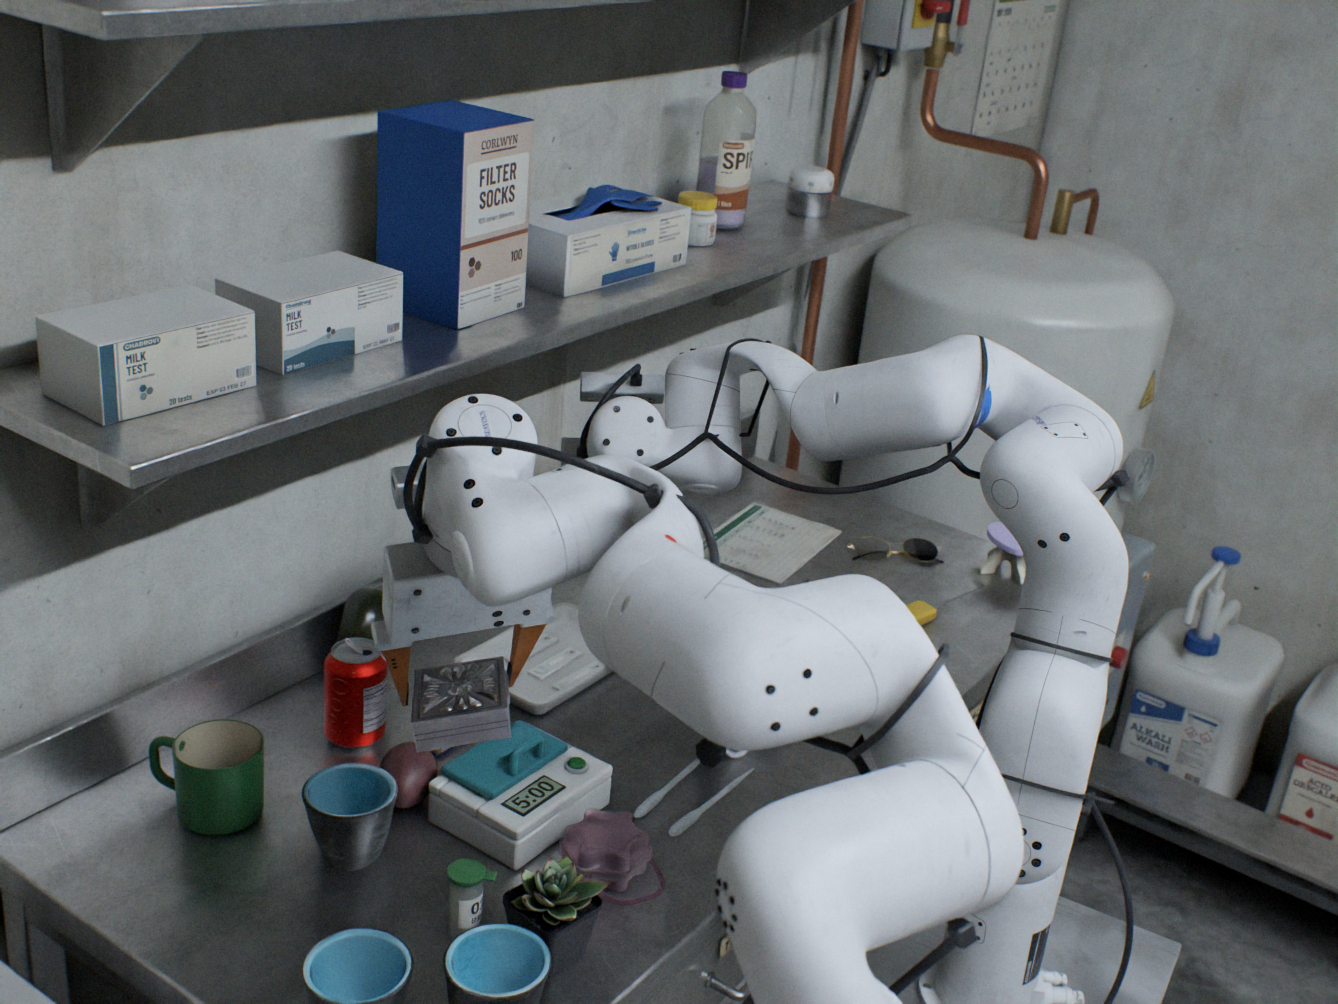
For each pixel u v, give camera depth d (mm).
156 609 1565
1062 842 1293
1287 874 2891
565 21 1788
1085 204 3079
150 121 1373
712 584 837
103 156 1346
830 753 1730
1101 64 2978
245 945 1368
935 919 781
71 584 1467
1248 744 2994
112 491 1418
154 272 1429
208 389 1310
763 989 734
